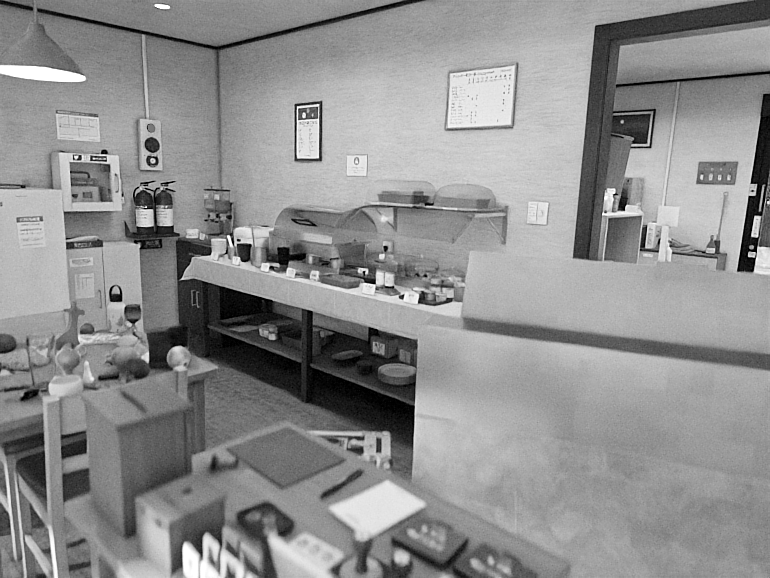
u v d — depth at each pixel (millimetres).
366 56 3764
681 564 1286
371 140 3824
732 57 4681
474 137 3271
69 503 1030
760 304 1345
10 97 3866
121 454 911
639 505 1300
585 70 2791
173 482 936
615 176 4609
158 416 941
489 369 1383
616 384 1274
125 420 913
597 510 1339
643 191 6066
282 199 4567
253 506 1020
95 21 4164
